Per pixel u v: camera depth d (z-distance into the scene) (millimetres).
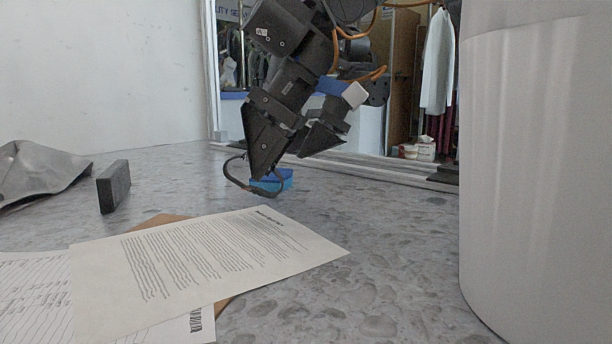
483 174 250
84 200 587
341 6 425
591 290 199
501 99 222
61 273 344
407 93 4791
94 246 404
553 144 196
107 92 1022
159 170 807
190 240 421
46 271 348
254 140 436
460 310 295
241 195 617
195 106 1271
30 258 381
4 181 589
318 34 417
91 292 312
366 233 454
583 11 171
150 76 1117
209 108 1288
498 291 252
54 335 257
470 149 265
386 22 5116
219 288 320
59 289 317
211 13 1211
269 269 357
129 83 1067
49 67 903
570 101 184
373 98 615
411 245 419
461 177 294
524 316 235
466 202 283
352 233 454
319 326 275
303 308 298
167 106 1180
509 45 209
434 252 401
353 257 389
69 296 306
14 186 591
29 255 386
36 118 895
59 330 262
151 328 266
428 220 499
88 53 961
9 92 839
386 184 690
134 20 1045
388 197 606
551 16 183
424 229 467
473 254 277
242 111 427
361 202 579
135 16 1045
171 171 797
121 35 1030
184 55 1198
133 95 1080
